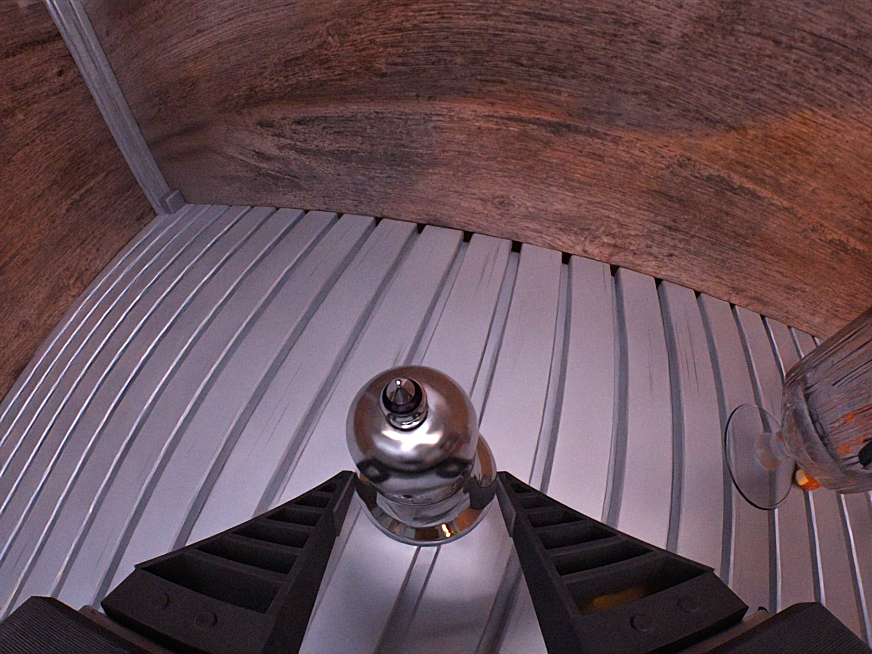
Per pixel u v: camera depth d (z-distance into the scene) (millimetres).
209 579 51
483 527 131
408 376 59
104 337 220
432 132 204
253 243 280
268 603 51
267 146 255
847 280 120
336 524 85
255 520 72
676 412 160
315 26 154
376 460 51
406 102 190
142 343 212
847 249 108
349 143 232
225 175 302
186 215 345
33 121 150
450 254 248
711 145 129
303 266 251
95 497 129
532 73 148
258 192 310
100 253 292
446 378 61
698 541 105
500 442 157
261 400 178
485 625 101
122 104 231
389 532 95
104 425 167
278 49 172
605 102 144
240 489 144
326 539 75
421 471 51
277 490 155
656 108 131
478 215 250
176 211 356
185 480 145
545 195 213
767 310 185
